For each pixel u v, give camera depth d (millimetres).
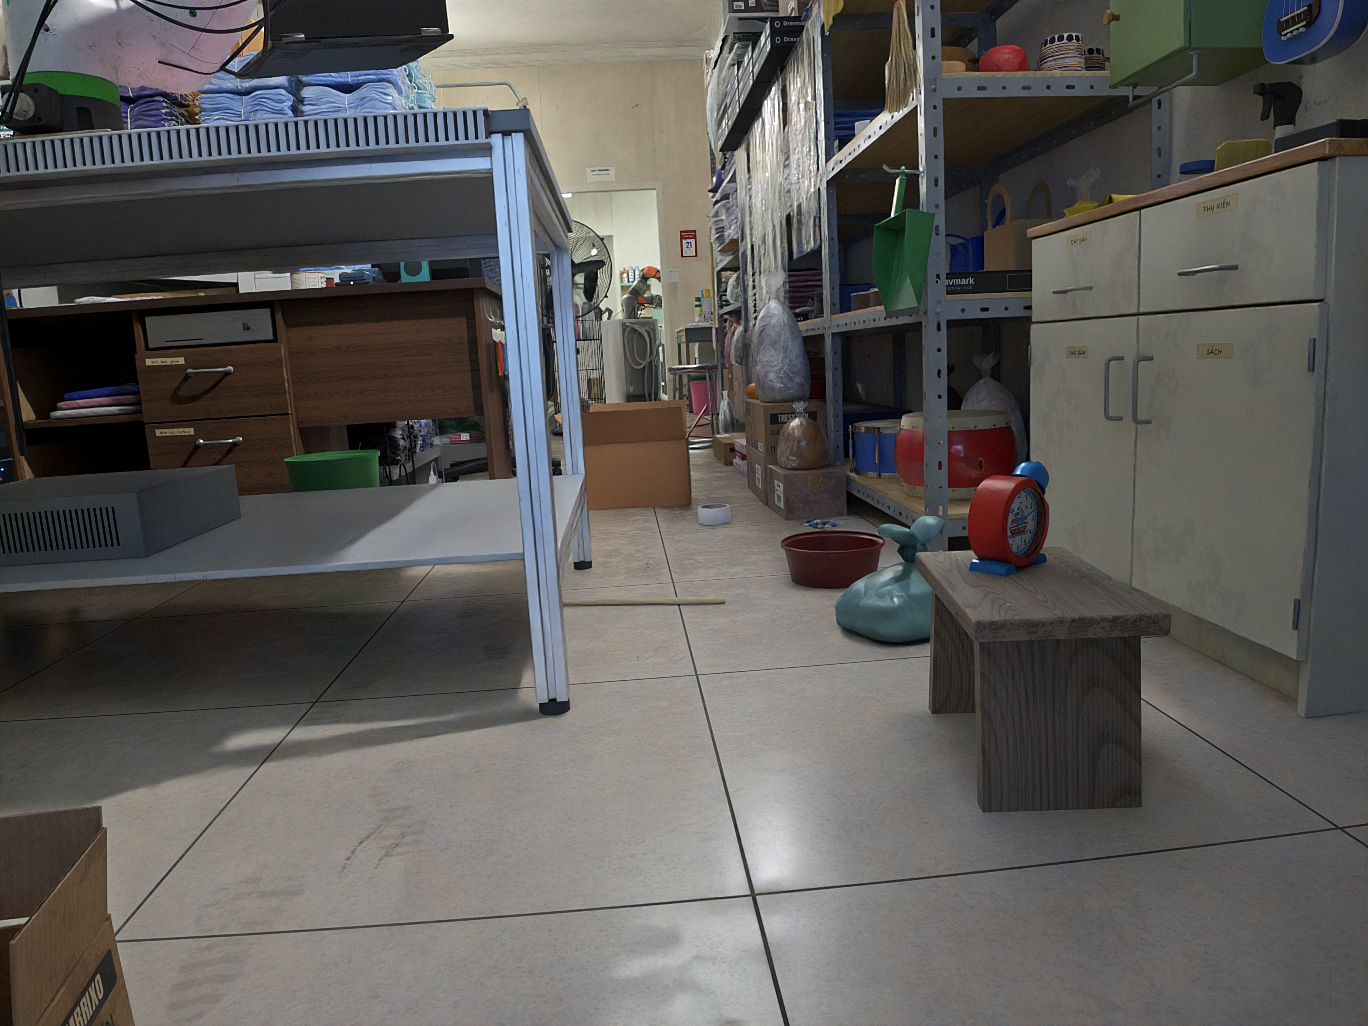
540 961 751
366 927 808
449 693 1397
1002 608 937
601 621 1741
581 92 8805
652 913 810
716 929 782
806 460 2682
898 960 726
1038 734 942
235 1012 700
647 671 1449
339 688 1443
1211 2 1473
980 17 2701
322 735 1255
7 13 1145
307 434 2665
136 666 1605
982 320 2857
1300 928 722
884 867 861
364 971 746
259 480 2556
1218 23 1479
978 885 821
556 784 1074
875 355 4261
